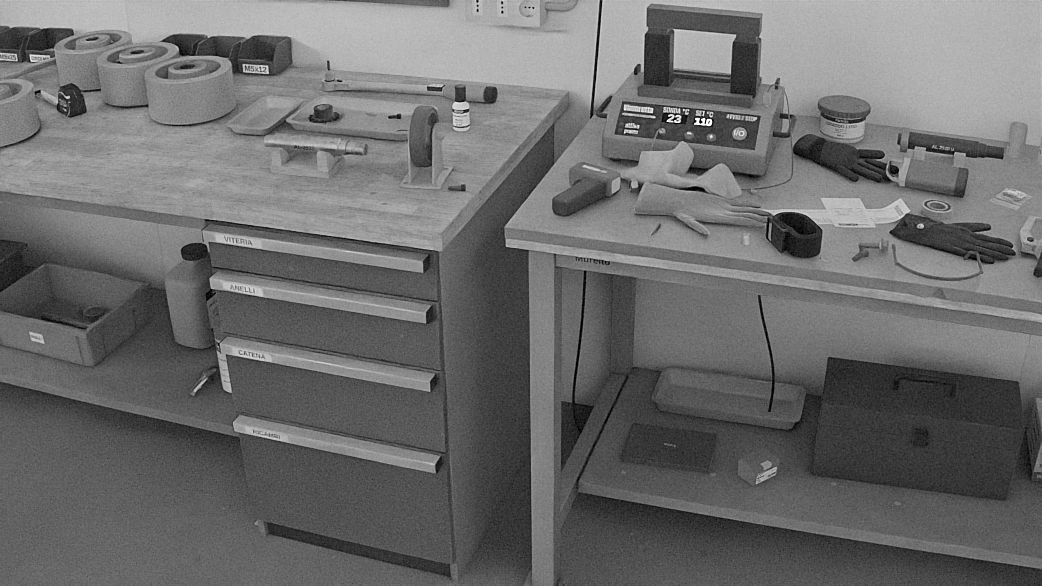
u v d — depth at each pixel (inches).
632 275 84.25
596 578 102.69
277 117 101.34
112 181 92.31
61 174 93.95
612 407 114.40
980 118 98.79
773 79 103.36
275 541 107.18
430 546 100.31
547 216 84.98
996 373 109.51
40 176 93.72
